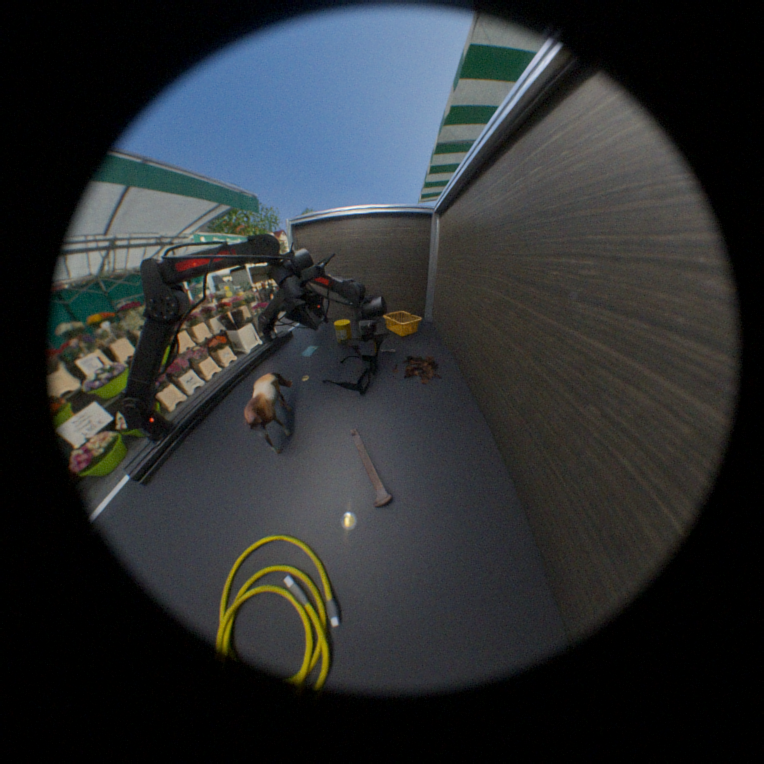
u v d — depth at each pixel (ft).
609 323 0.275
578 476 0.302
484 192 0.847
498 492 0.599
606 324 0.286
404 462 0.816
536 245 0.541
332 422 1.056
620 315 0.238
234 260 0.687
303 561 0.335
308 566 0.322
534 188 0.439
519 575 0.247
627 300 0.211
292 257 0.993
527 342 0.685
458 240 1.504
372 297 1.533
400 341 2.238
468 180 1.008
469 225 1.198
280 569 0.275
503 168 0.577
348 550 0.408
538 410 0.576
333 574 0.313
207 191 2.225
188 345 3.986
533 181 0.427
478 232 1.068
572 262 0.379
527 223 0.558
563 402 0.446
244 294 7.206
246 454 0.725
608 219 0.203
